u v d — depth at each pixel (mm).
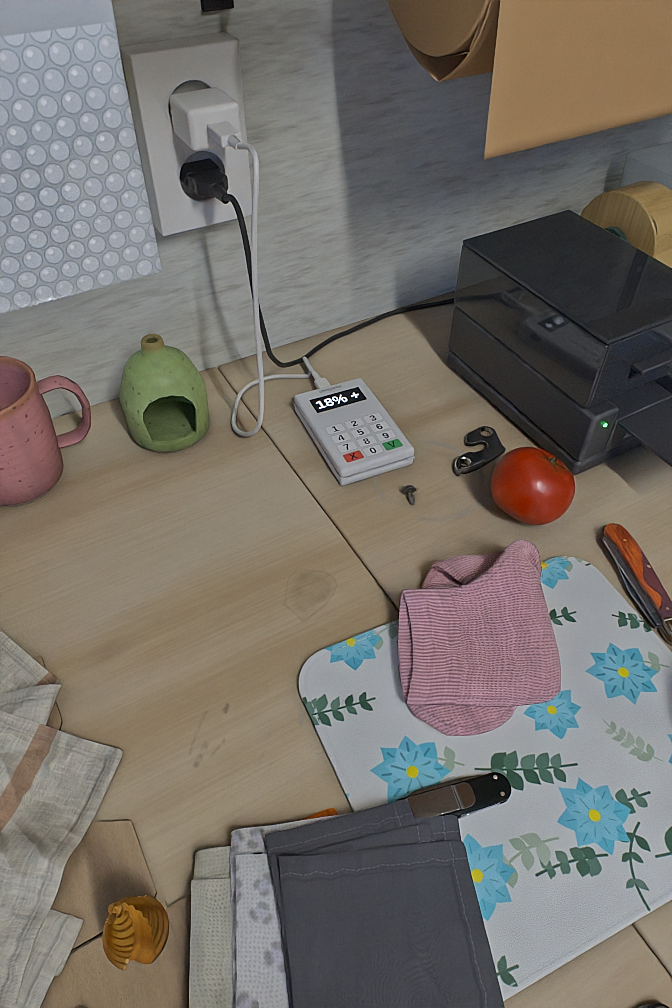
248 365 714
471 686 448
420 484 600
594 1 428
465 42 433
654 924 376
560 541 558
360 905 366
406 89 627
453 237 768
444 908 371
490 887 384
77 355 634
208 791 423
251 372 706
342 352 730
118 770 431
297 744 443
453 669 456
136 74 490
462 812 406
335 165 640
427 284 794
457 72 458
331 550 550
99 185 549
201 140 499
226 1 505
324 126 611
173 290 640
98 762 432
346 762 431
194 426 638
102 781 425
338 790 424
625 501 587
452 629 476
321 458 621
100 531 562
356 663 477
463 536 561
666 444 554
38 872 378
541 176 775
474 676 452
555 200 810
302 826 395
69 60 306
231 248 642
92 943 367
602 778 425
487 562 508
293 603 516
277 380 697
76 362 638
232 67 519
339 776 425
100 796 419
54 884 378
